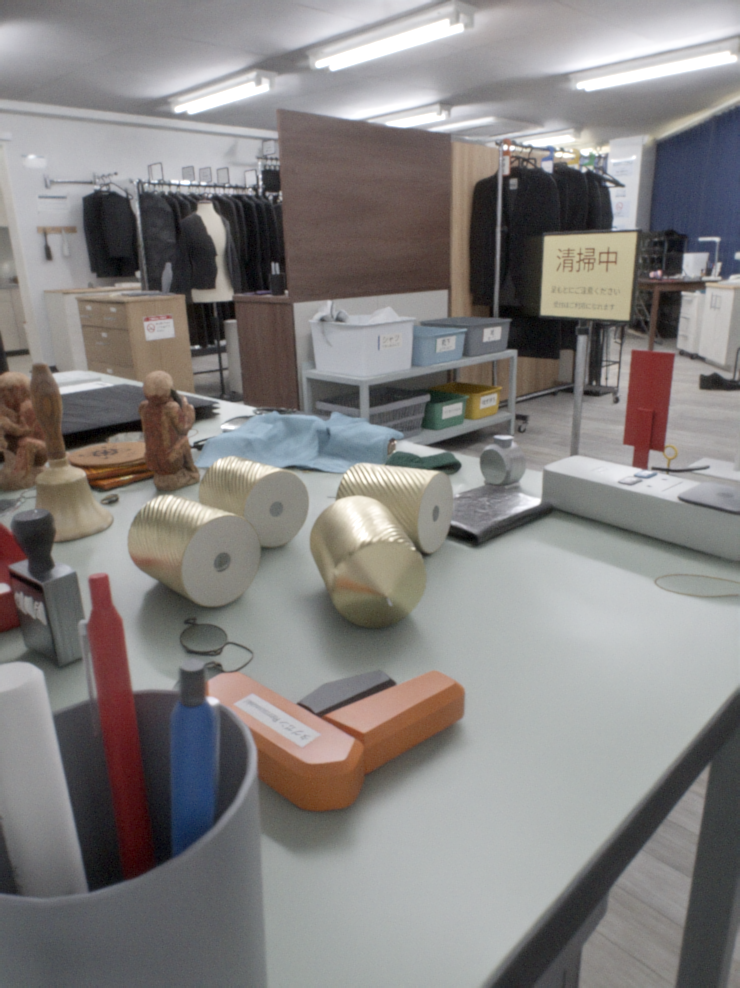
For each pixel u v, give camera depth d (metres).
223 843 0.177
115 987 0.167
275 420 0.976
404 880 0.286
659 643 0.450
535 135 8.531
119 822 0.224
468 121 7.575
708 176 7.462
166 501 0.535
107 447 0.865
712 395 5.165
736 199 6.778
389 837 0.307
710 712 0.382
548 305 2.118
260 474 0.594
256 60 4.982
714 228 7.308
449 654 0.445
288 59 4.980
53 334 6.790
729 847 0.669
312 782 0.312
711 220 7.419
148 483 0.803
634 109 7.182
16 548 0.574
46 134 6.447
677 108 7.196
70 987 0.165
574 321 4.394
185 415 0.779
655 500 0.596
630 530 0.630
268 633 0.476
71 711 0.224
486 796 0.328
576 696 0.399
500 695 0.402
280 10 3.983
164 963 0.171
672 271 8.163
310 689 0.413
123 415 1.030
